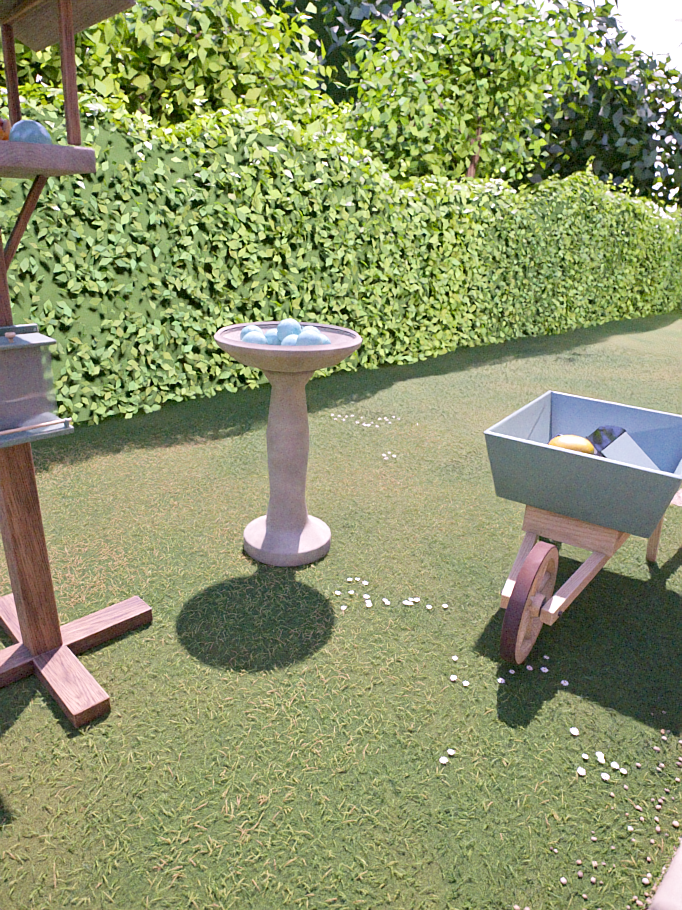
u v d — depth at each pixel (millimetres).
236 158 3645
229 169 3540
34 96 2905
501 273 6158
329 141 4182
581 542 1827
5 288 1254
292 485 2093
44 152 1102
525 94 6926
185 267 3639
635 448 1782
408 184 5045
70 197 3101
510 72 6890
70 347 3254
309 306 4250
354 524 2401
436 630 1794
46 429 1266
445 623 1825
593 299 8000
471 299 5868
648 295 8906
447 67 7430
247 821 1184
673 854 1143
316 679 1574
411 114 6409
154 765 1299
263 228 3869
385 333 4940
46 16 1220
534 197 6977
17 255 2966
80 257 3165
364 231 4374
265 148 3791
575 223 6906
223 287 3812
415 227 4986
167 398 3751
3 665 1501
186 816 1184
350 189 4325
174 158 3344
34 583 1485
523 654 1639
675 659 1696
